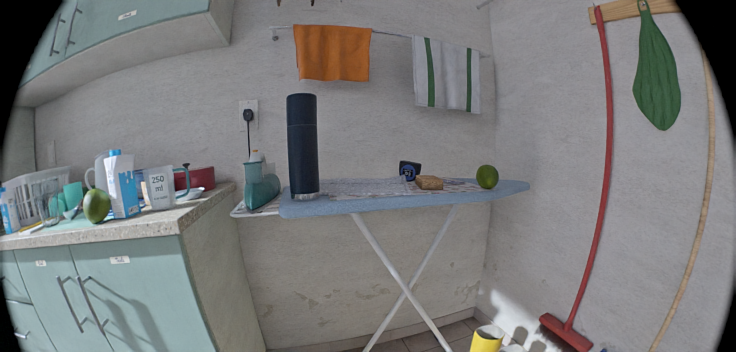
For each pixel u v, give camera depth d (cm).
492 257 124.4
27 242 22.8
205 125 77.0
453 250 122.6
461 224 119.9
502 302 116.9
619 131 52.8
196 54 68.1
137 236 35.2
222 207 71.2
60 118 49.6
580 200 72.5
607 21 42.5
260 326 103.1
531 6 70.5
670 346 32.6
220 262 63.8
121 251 36.1
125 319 38.9
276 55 77.8
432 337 125.6
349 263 107.6
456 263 125.5
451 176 111.4
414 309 125.3
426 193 64.3
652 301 42.9
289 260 99.5
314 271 103.9
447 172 110.3
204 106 75.0
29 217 31.4
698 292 26.8
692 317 27.2
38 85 28.9
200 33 55.7
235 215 54.5
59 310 30.7
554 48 68.6
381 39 86.7
